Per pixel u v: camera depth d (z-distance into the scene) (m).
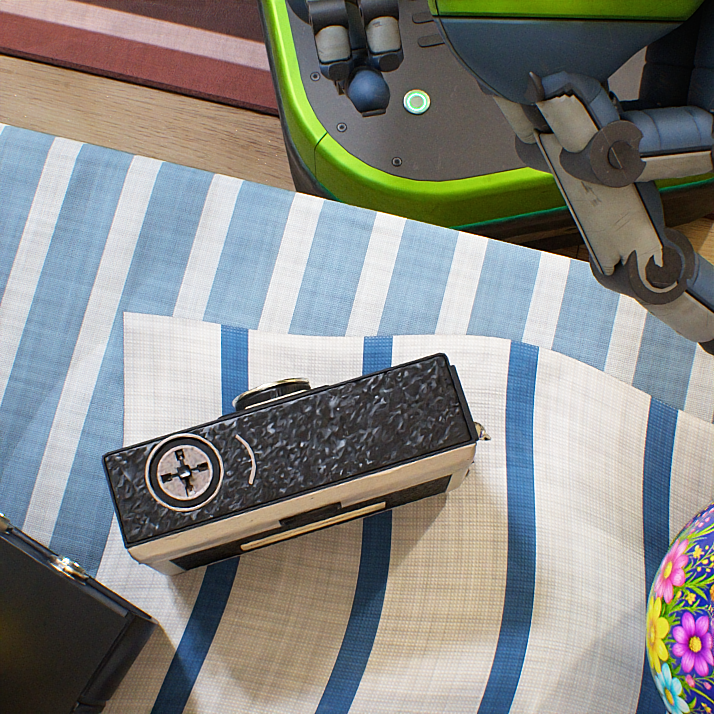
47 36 1.443
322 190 1.234
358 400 0.412
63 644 0.419
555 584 0.470
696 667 0.376
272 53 1.260
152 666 0.463
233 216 0.497
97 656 0.418
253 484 0.406
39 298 0.490
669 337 0.489
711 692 0.372
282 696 0.462
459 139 1.149
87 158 0.501
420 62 1.163
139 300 0.490
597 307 0.491
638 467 0.478
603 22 0.315
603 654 0.465
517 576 0.471
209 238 0.495
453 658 0.465
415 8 1.173
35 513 0.474
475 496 0.476
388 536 0.473
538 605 0.469
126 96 1.436
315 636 0.466
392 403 0.411
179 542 0.405
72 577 0.440
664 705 0.418
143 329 0.487
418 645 0.466
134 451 0.409
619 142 0.328
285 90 1.163
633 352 0.487
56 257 0.493
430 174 1.142
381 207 1.181
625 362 0.487
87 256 0.493
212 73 1.435
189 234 0.495
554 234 1.299
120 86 1.438
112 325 0.488
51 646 0.419
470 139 1.149
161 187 0.499
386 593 0.469
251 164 1.421
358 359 0.485
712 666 0.369
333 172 1.163
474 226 1.227
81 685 0.417
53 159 0.501
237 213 0.497
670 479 0.477
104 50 1.440
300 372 0.484
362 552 0.472
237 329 0.487
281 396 0.443
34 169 0.500
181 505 0.406
